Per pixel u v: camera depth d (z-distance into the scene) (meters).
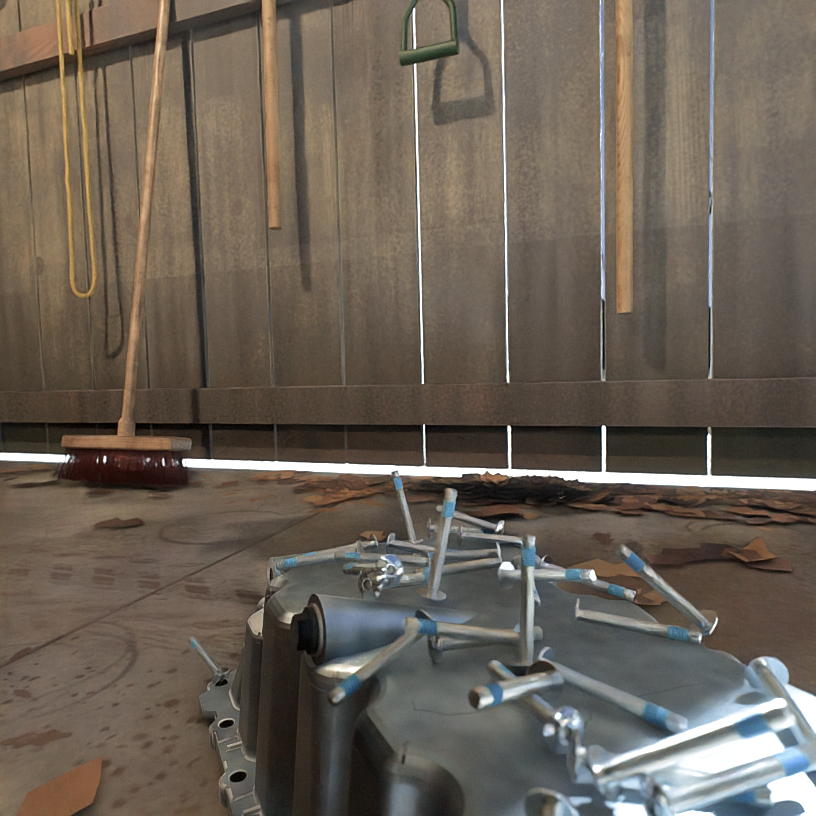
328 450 1.419
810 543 0.770
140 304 1.329
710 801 0.150
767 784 0.154
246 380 1.484
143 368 1.593
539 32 1.189
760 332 1.094
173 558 0.778
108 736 0.394
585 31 1.160
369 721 0.203
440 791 0.173
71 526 0.963
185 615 0.591
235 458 1.512
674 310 1.141
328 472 1.423
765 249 1.082
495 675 0.219
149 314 1.573
